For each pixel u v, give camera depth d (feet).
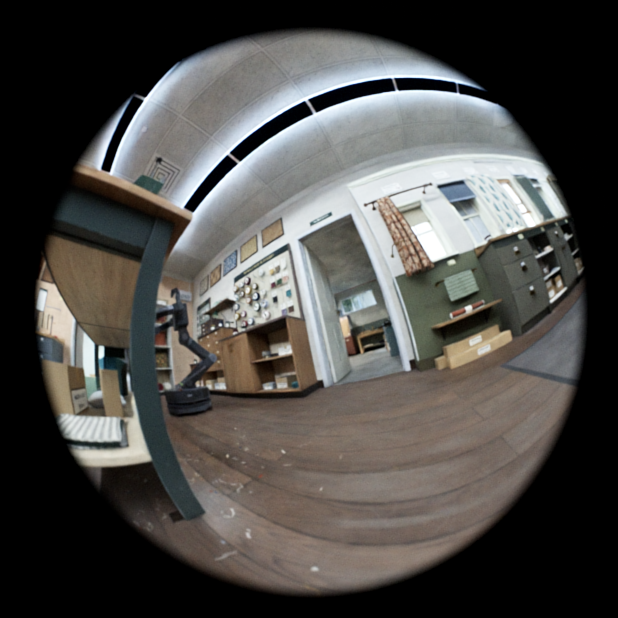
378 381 4.621
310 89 2.316
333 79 1.821
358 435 1.868
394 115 3.222
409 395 2.660
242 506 0.684
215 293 10.496
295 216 7.909
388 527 0.343
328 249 14.024
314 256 8.736
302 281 7.063
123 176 2.136
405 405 2.303
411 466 0.892
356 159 6.034
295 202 8.119
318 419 2.853
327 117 3.720
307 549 0.275
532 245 1.715
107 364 1.509
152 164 2.859
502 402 0.823
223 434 2.403
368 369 7.428
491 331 2.581
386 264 5.113
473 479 0.331
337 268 17.830
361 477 1.000
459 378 2.229
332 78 1.773
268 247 8.458
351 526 0.448
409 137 4.273
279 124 3.690
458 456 0.668
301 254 7.378
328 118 3.771
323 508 0.691
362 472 1.072
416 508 0.408
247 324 7.911
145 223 0.881
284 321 5.966
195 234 8.280
